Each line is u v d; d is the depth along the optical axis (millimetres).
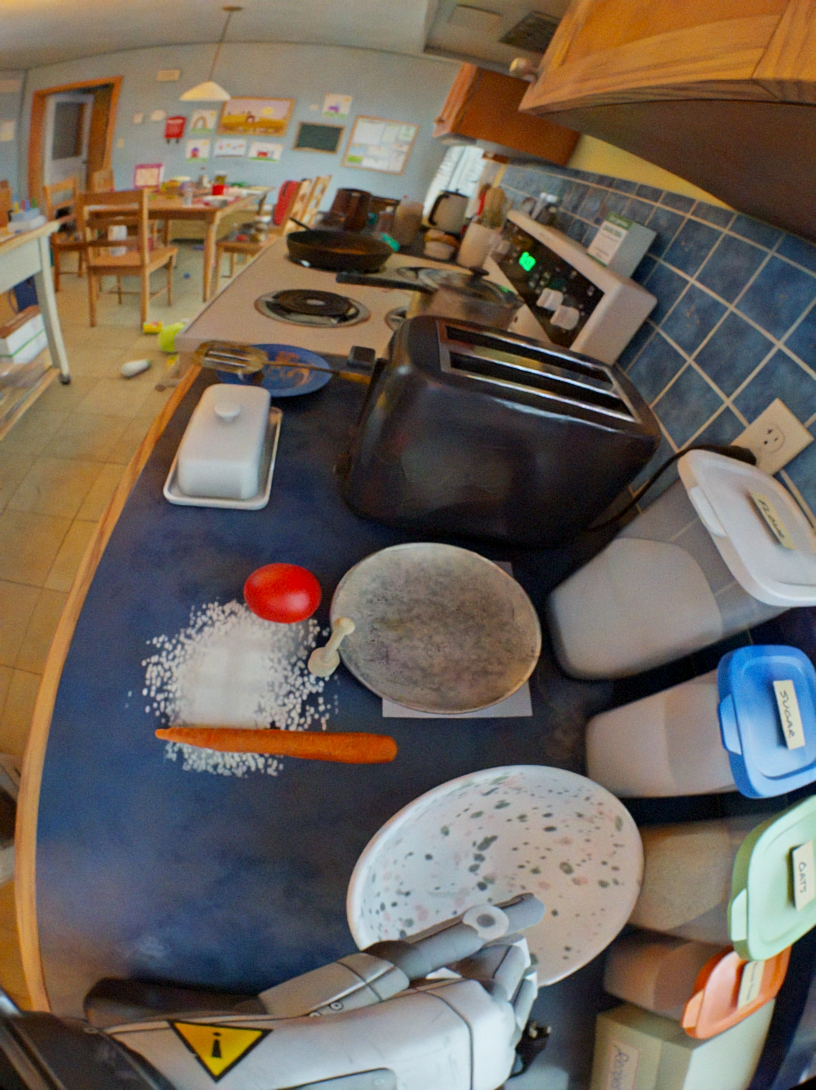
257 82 1963
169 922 177
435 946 83
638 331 590
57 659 284
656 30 80
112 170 2075
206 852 225
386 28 1212
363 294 827
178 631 331
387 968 70
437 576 415
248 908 202
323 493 458
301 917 206
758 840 146
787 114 63
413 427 335
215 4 714
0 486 1291
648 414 363
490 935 90
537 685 374
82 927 149
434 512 417
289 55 1728
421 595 401
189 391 514
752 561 213
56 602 1118
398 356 326
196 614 344
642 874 201
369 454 378
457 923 95
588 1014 149
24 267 1043
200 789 256
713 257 416
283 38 1491
